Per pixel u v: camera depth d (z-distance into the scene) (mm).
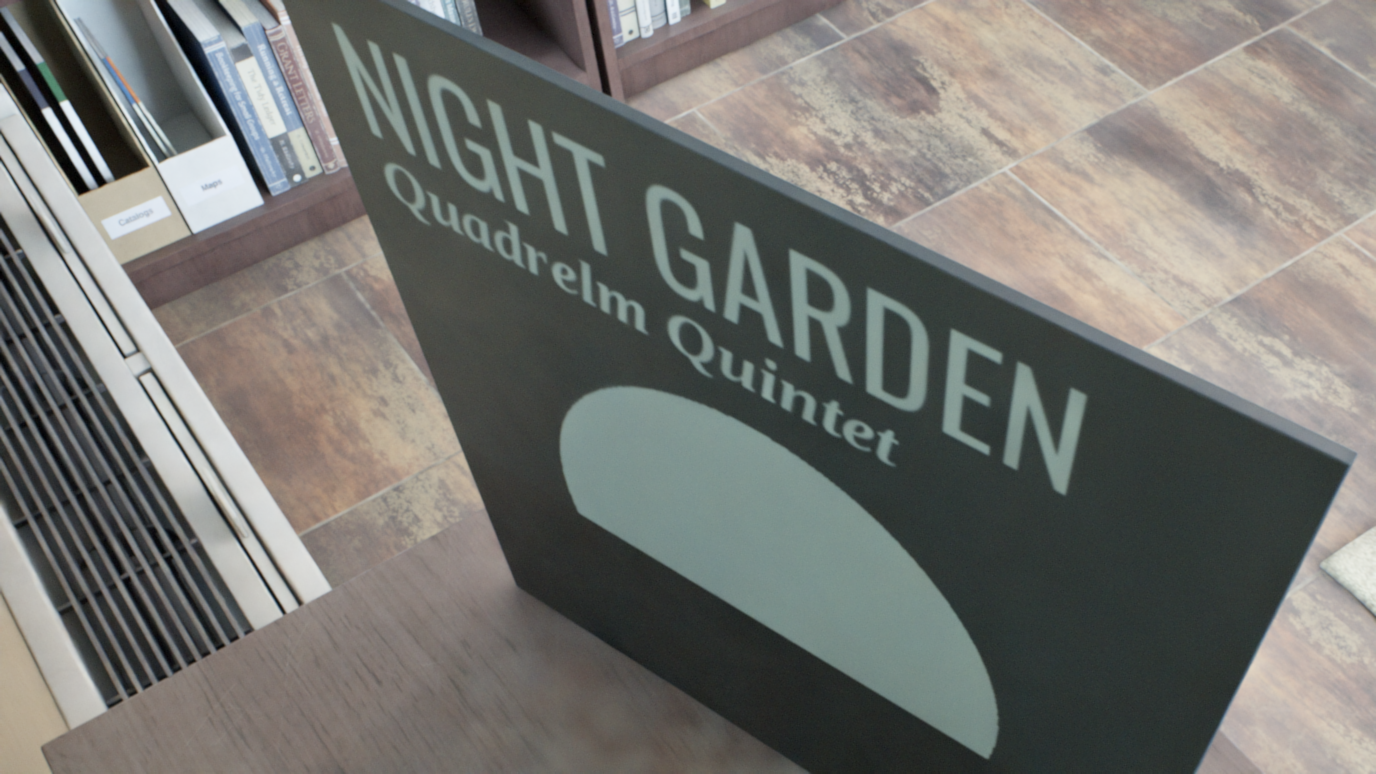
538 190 363
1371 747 1493
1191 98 2089
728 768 575
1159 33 2176
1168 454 291
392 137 388
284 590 1126
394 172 403
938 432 335
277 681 598
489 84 340
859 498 381
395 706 591
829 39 2168
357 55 367
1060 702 399
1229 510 292
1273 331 1827
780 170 2001
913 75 2119
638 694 594
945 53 2148
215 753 579
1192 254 1906
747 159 2014
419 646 607
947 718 453
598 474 476
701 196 322
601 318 393
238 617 1236
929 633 416
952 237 1925
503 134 353
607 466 467
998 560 362
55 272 1319
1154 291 1868
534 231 380
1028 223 1940
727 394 382
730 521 441
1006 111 2072
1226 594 314
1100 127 2052
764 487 410
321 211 1901
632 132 319
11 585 1094
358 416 1748
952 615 399
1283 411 1752
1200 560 311
